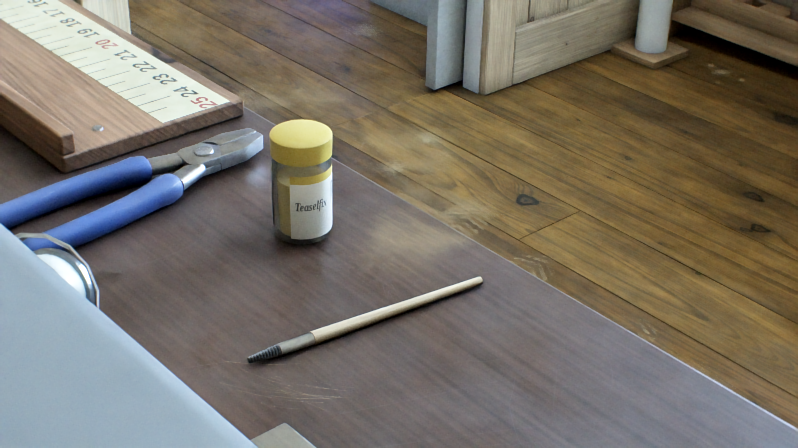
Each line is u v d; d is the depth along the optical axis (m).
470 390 0.587
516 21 3.000
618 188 2.629
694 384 0.595
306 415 0.569
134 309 0.637
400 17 3.418
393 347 0.614
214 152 0.755
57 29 0.915
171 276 0.664
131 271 0.667
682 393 0.589
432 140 2.797
